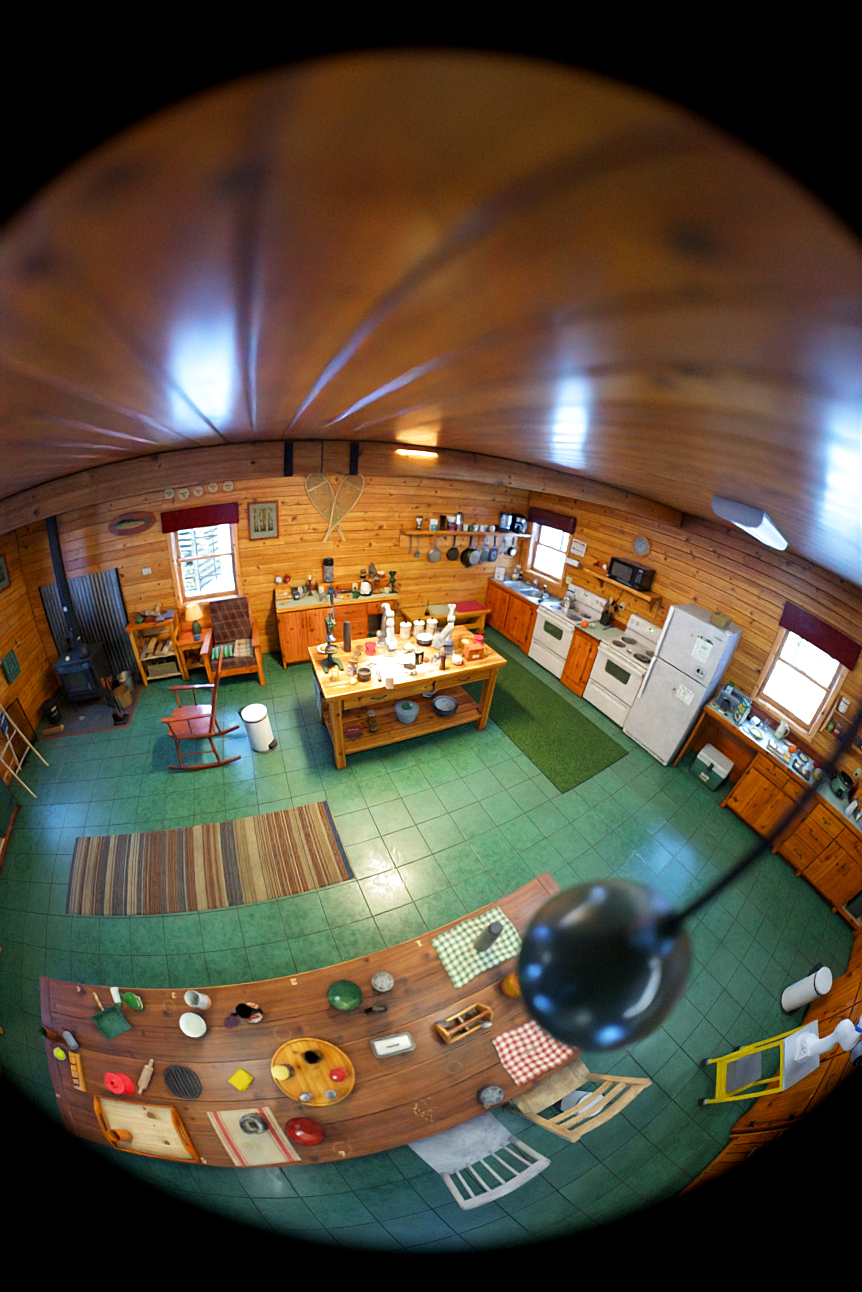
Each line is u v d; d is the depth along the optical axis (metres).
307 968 1.504
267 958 1.501
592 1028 0.243
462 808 2.855
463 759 3.399
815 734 1.971
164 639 4.019
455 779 3.156
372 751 3.398
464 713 3.724
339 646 3.400
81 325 0.094
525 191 0.059
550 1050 0.717
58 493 0.909
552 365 0.320
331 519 4.395
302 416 0.811
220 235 0.075
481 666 3.281
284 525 4.187
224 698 3.847
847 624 1.592
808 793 0.156
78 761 2.416
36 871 1.209
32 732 2.353
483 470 1.936
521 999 0.334
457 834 2.610
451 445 1.567
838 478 0.201
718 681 2.971
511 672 4.968
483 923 1.342
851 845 1.065
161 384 0.322
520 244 0.107
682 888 1.949
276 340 0.273
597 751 3.551
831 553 0.786
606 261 0.100
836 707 1.733
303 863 2.216
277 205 0.064
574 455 1.173
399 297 0.199
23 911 0.832
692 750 3.526
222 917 1.672
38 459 0.429
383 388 0.534
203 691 3.902
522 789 3.072
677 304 0.113
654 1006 0.234
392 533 4.937
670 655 3.124
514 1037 0.802
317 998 0.932
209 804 2.510
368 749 3.418
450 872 2.291
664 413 0.363
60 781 2.106
